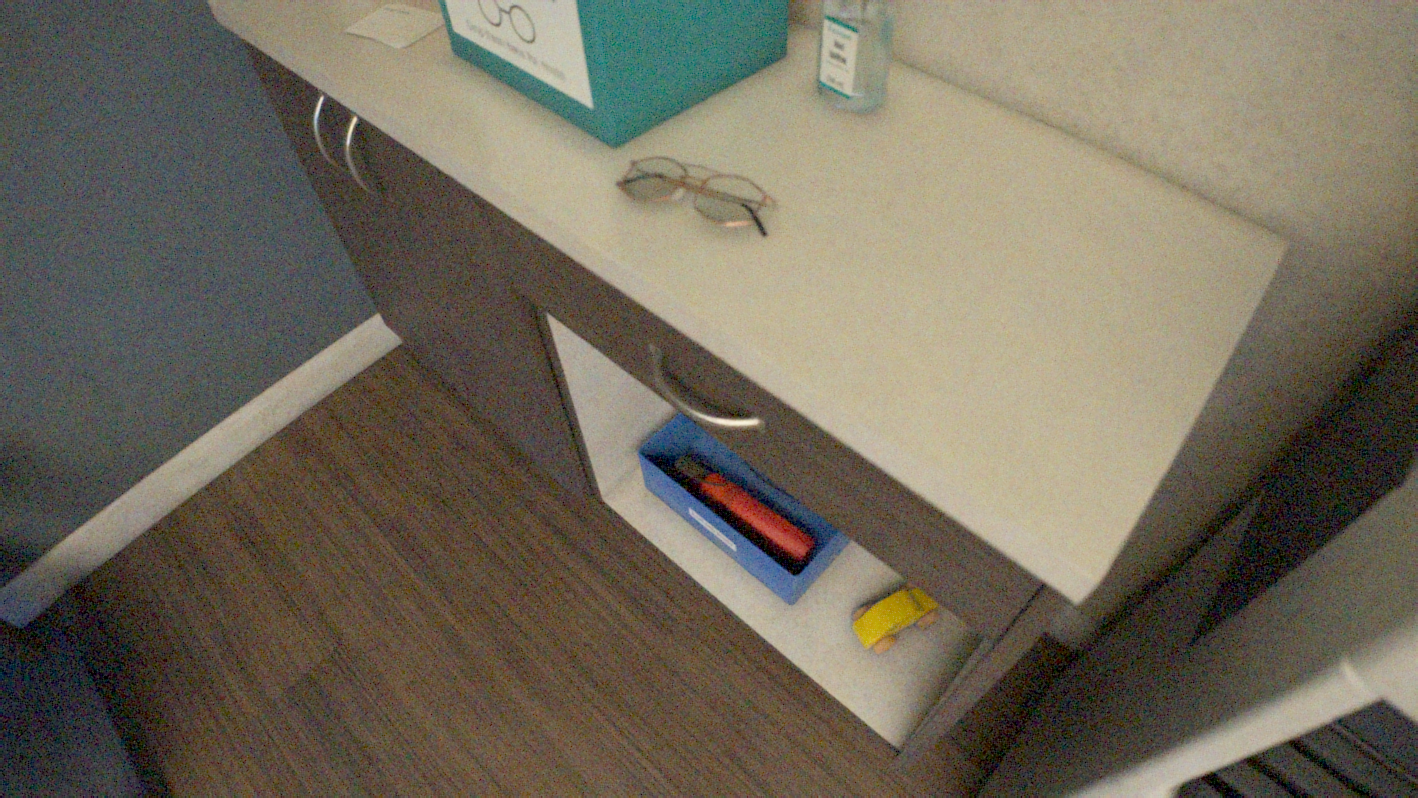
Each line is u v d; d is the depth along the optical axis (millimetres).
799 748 1044
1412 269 486
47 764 1027
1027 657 1107
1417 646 250
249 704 1093
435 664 1131
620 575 1214
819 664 999
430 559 1239
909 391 465
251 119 1069
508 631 1161
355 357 1462
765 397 553
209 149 1044
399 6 817
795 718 1070
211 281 1159
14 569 1119
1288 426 642
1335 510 408
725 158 614
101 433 1136
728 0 613
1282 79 480
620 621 1167
